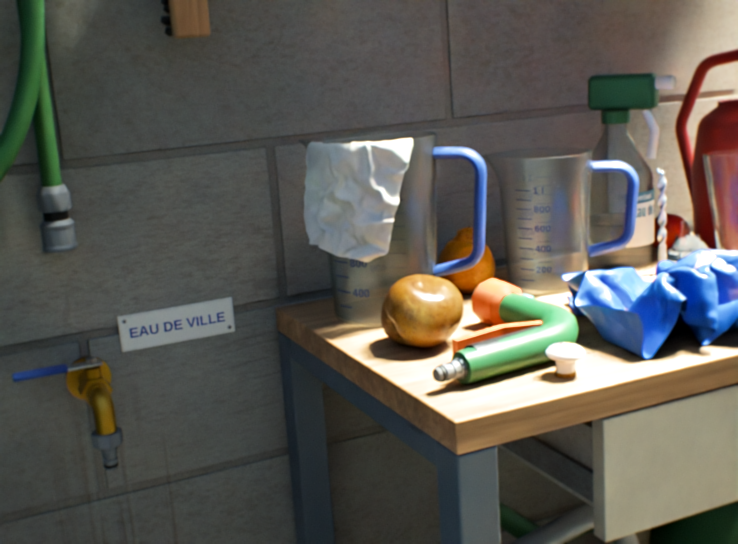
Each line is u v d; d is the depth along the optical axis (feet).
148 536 3.989
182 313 3.868
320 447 4.017
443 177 4.248
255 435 4.103
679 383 2.951
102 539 3.910
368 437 4.330
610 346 3.177
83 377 3.630
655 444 2.974
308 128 3.952
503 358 2.913
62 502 3.826
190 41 3.694
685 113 4.560
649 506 3.010
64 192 3.465
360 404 3.289
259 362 4.050
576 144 4.502
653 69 4.604
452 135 4.228
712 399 3.038
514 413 2.718
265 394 4.088
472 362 2.861
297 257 4.035
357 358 3.237
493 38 4.224
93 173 3.636
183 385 3.932
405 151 3.397
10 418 3.675
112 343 3.783
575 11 4.370
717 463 3.097
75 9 3.506
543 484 4.786
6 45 3.434
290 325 3.813
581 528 3.311
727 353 3.033
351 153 3.391
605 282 3.441
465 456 2.677
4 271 3.570
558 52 4.372
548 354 2.908
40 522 3.794
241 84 3.805
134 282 3.774
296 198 3.986
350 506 4.357
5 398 3.654
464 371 2.868
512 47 4.271
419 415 2.846
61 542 3.843
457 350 3.047
